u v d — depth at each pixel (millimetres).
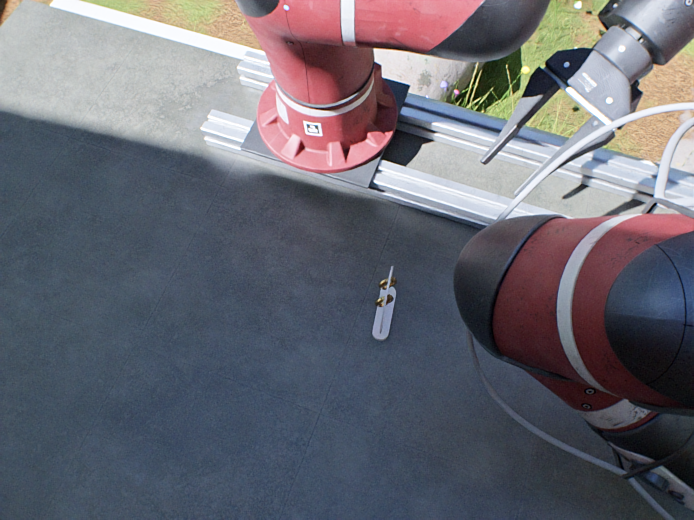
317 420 719
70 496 679
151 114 918
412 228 835
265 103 858
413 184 820
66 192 856
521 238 363
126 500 678
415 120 873
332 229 833
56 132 902
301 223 837
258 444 706
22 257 810
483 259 385
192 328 768
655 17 554
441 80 1728
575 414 725
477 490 686
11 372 741
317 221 839
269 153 832
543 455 704
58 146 891
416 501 681
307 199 854
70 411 721
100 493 681
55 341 759
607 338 272
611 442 460
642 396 288
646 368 262
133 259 810
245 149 835
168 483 686
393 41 528
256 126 852
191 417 719
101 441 706
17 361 747
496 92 1990
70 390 732
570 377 337
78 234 826
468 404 729
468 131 859
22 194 854
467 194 814
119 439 707
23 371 742
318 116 762
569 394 432
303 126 786
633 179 826
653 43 564
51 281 795
